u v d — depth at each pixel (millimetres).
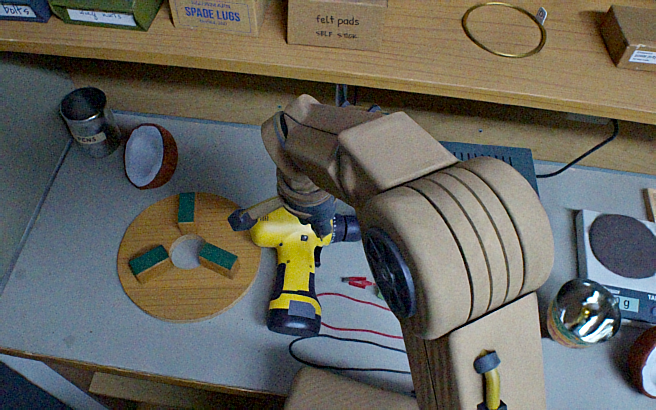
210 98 934
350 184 301
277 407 1087
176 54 566
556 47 591
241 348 758
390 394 565
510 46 589
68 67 910
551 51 587
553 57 582
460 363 249
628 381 744
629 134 871
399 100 881
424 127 927
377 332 773
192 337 764
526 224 237
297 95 902
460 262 228
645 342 701
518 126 893
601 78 567
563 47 592
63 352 744
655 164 922
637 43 549
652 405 725
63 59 895
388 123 302
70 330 762
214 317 782
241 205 889
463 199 239
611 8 584
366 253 276
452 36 594
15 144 791
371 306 799
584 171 950
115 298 792
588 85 560
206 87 912
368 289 814
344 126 347
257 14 563
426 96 865
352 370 745
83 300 788
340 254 845
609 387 739
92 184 902
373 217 256
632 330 787
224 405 1086
